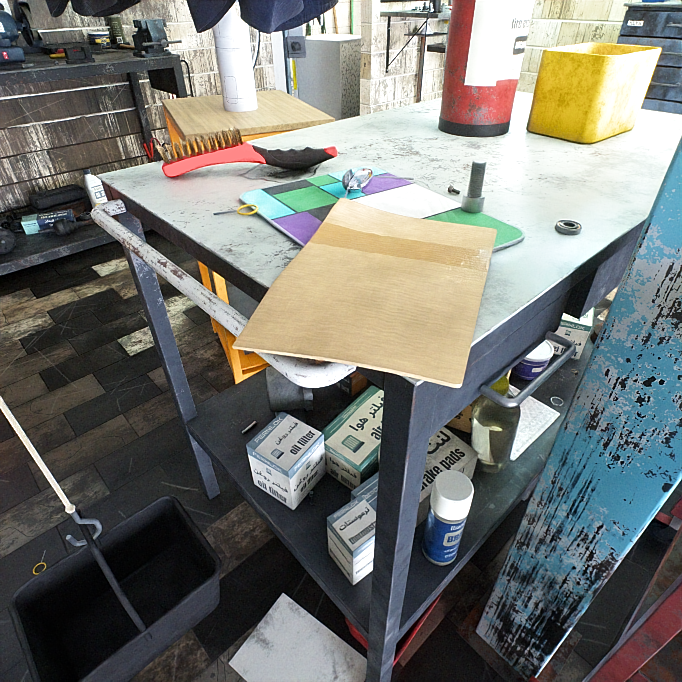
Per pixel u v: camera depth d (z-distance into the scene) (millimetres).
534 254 540
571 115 895
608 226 600
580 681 973
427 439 448
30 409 1614
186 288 530
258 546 1213
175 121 1187
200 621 1071
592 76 841
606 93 845
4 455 1456
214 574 985
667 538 1180
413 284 474
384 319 428
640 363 505
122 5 942
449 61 916
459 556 853
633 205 655
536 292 473
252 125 1139
